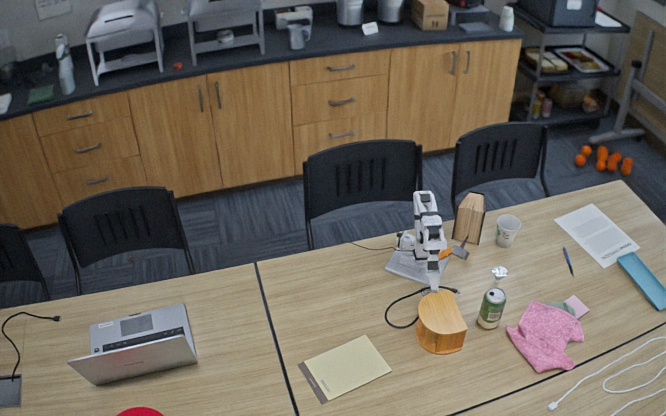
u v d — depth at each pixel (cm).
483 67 305.2
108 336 138.0
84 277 252.2
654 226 183.3
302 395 129.9
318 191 199.8
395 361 139.1
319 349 141.6
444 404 128.5
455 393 131.1
